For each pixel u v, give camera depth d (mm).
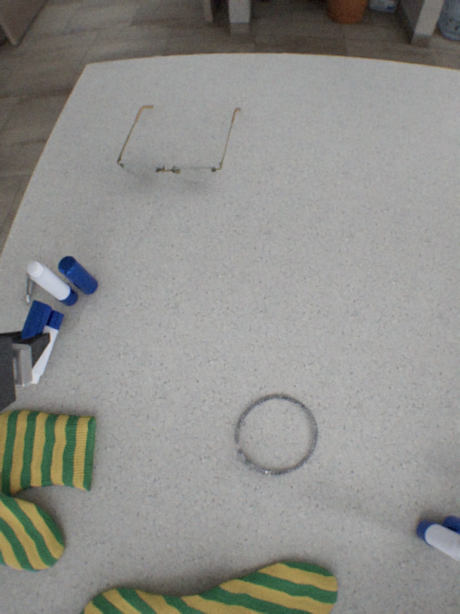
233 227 369
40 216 385
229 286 343
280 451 285
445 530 220
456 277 340
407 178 389
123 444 289
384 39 1730
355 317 327
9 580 241
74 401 304
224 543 256
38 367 302
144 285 347
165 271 352
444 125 424
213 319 331
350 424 291
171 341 324
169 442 289
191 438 290
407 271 344
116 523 263
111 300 341
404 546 249
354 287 339
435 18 1546
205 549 255
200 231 368
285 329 325
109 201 389
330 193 382
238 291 341
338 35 1742
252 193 385
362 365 310
